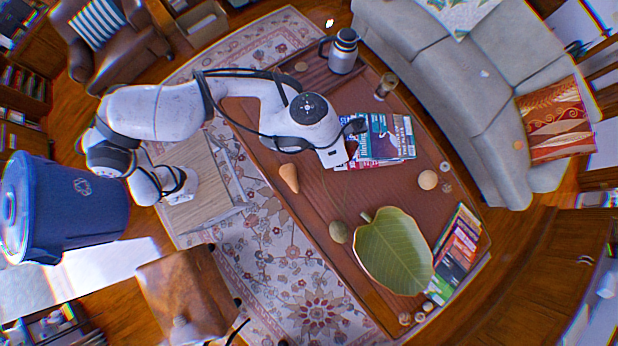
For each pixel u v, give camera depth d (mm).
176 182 750
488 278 1230
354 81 916
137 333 1150
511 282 1077
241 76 390
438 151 863
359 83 915
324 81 899
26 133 1019
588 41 901
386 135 839
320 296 1237
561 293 652
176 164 940
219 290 1015
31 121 1278
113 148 284
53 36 1169
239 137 864
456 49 1011
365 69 909
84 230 866
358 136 837
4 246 429
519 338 691
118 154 298
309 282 1252
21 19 724
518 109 932
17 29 749
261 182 1352
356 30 1381
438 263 760
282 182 842
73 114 1471
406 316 700
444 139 1408
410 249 778
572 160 1394
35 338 549
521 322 769
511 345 698
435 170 853
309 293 1240
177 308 808
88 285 1198
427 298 760
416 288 731
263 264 1270
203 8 1461
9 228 444
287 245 1291
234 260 1272
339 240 743
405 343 1167
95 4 828
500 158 917
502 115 958
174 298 815
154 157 1379
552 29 1250
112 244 1272
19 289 1094
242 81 391
